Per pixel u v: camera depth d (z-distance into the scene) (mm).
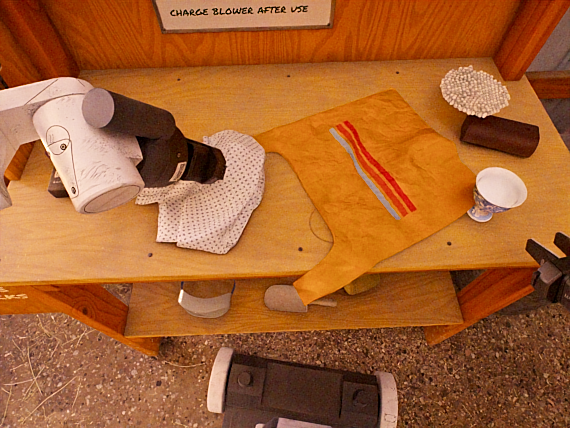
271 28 801
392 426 1074
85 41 817
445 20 807
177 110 806
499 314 1421
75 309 820
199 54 856
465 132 721
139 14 769
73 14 764
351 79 853
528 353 1347
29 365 1340
